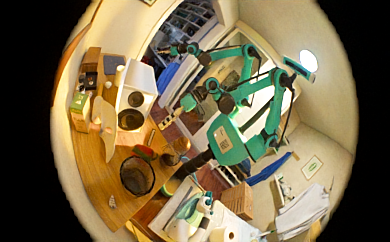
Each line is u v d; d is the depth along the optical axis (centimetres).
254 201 116.1
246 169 171.1
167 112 200.4
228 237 19.6
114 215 7.9
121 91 17.8
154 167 31.2
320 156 49.6
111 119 20.0
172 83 168.2
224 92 38.4
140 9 27.1
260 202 103.9
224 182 191.6
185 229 17.4
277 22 48.6
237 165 179.9
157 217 19.2
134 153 23.5
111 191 12.4
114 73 34.7
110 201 9.4
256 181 152.9
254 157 50.1
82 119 9.2
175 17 194.3
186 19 178.8
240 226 36.2
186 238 13.5
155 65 223.7
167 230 17.0
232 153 60.1
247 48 44.4
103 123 18.1
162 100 185.3
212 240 20.7
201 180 151.6
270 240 29.8
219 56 51.6
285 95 112.4
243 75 57.2
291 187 74.1
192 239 13.2
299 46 45.1
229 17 93.0
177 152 29.0
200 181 148.4
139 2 20.6
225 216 37.7
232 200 118.4
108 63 31.7
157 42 218.6
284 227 28.3
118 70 29.1
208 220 20.0
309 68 46.4
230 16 91.5
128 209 13.2
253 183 154.9
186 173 89.4
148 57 228.1
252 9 61.4
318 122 70.8
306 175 60.3
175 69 174.6
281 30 54.0
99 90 21.0
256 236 31.0
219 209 39.9
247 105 67.0
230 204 113.3
